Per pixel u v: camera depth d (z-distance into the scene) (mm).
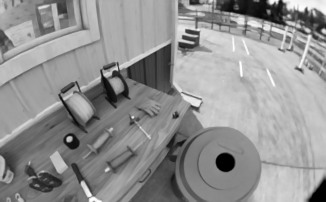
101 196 276
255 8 27881
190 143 626
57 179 260
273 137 980
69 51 639
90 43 754
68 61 646
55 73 587
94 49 794
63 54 609
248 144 517
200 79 2486
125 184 342
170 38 1729
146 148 508
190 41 4300
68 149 452
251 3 31739
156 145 522
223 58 3406
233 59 3330
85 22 688
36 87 489
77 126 584
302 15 38665
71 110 517
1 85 292
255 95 1836
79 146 483
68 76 669
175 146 779
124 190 316
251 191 260
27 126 420
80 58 705
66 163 379
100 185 322
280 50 4259
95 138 543
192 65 3060
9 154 247
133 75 1242
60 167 334
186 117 1644
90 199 248
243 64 3012
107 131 530
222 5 37334
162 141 541
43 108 537
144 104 761
